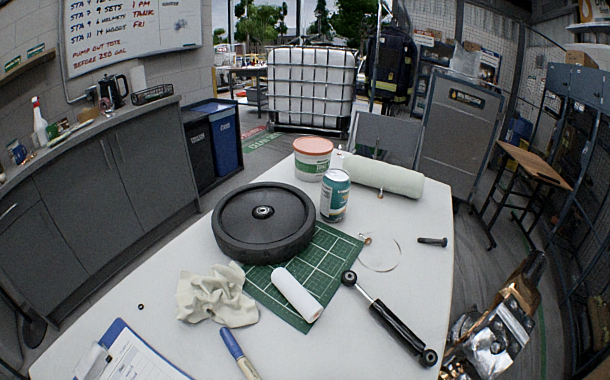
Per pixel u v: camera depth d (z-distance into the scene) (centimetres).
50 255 64.3
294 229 44.7
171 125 121.1
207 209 171.8
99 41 88.4
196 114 163.6
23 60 39.7
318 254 44.4
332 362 27.2
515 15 201.6
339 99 267.1
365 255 44.5
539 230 142.7
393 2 221.0
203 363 25.8
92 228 89.2
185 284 36.4
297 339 30.4
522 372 50.5
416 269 40.8
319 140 68.6
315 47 235.9
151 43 125.8
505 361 32.2
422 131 111.0
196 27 153.1
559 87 101.5
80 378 15.3
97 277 99.5
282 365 26.9
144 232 125.1
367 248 46.0
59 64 68.9
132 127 98.3
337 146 278.1
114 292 32.6
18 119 52.4
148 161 114.4
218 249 45.0
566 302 61.6
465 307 98.3
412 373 24.1
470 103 120.0
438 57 372.2
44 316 56.0
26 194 48.6
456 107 128.0
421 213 55.6
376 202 59.5
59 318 69.7
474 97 116.2
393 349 28.0
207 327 30.9
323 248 45.7
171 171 131.9
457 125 133.5
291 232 44.0
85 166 78.9
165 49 133.5
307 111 287.9
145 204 120.2
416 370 24.4
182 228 152.7
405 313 33.1
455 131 136.5
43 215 59.5
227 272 36.7
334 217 50.9
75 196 76.6
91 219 87.9
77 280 81.4
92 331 24.4
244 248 39.4
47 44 52.8
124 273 113.6
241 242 40.6
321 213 52.5
